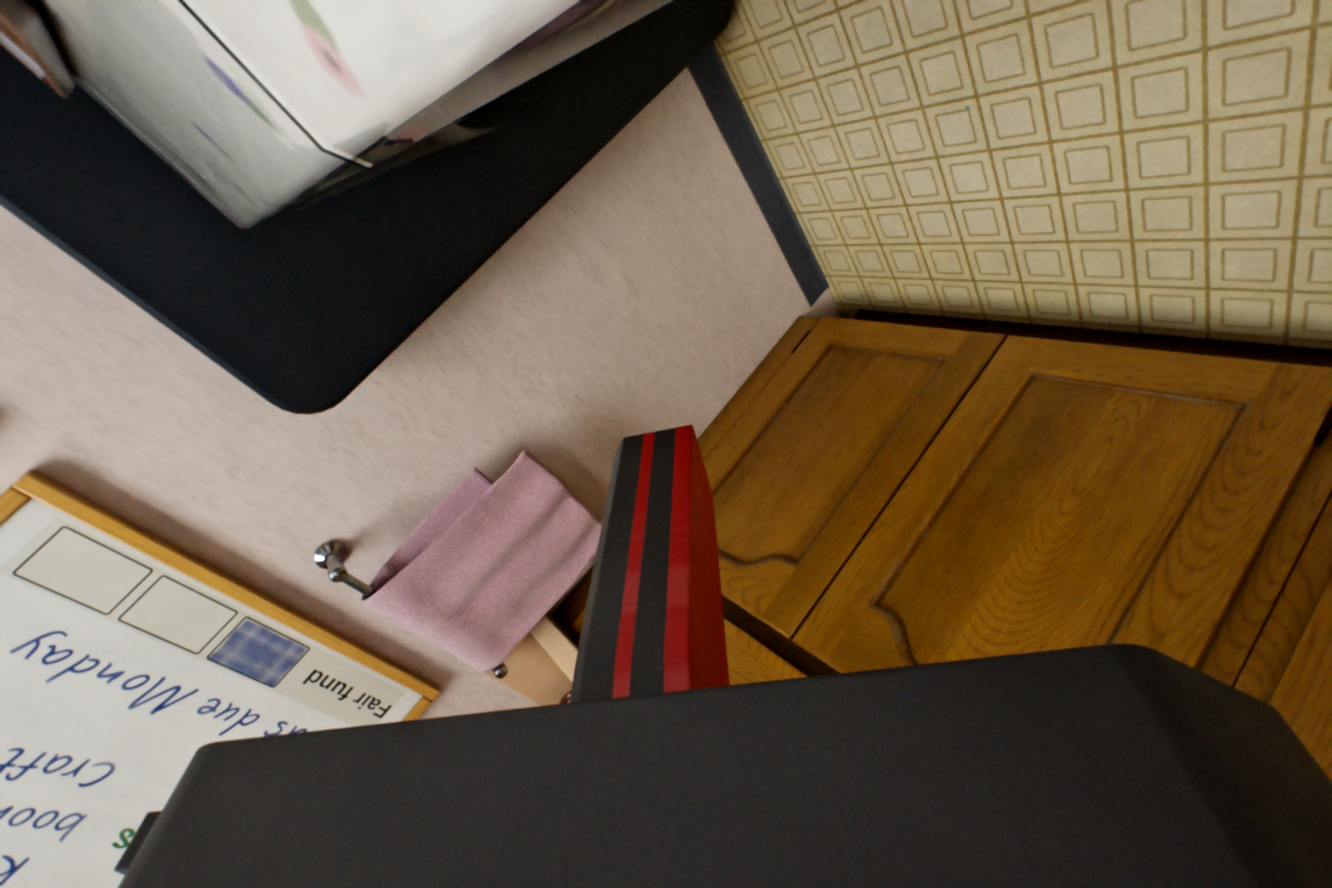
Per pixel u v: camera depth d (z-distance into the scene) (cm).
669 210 104.3
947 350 96.6
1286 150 63.1
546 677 111.6
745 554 93.9
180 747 80.6
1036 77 73.0
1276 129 62.3
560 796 5.1
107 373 68.4
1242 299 77.4
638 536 9.0
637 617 7.8
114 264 60.8
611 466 110.7
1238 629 57.7
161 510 74.4
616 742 5.4
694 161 104.7
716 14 89.0
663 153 100.9
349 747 6.0
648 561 8.5
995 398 86.0
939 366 96.5
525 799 5.2
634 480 10.2
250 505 79.6
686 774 5.0
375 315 75.0
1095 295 90.6
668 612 7.7
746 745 5.1
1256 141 64.1
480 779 5.4
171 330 65.0
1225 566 59.5
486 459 96.7
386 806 5.5
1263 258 72.2
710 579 10.0
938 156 89.7
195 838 5.7
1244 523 60.8
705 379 118.2
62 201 57.6
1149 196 75.1
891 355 103.7
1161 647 58.2
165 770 80.3
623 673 7.1
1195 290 80.4
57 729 72.6
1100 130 73.0
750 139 109.8
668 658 7.1
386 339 76.4
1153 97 67.0
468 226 78.1
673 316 110.2
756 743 5.0
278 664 84.9
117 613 73.1
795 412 107.9
